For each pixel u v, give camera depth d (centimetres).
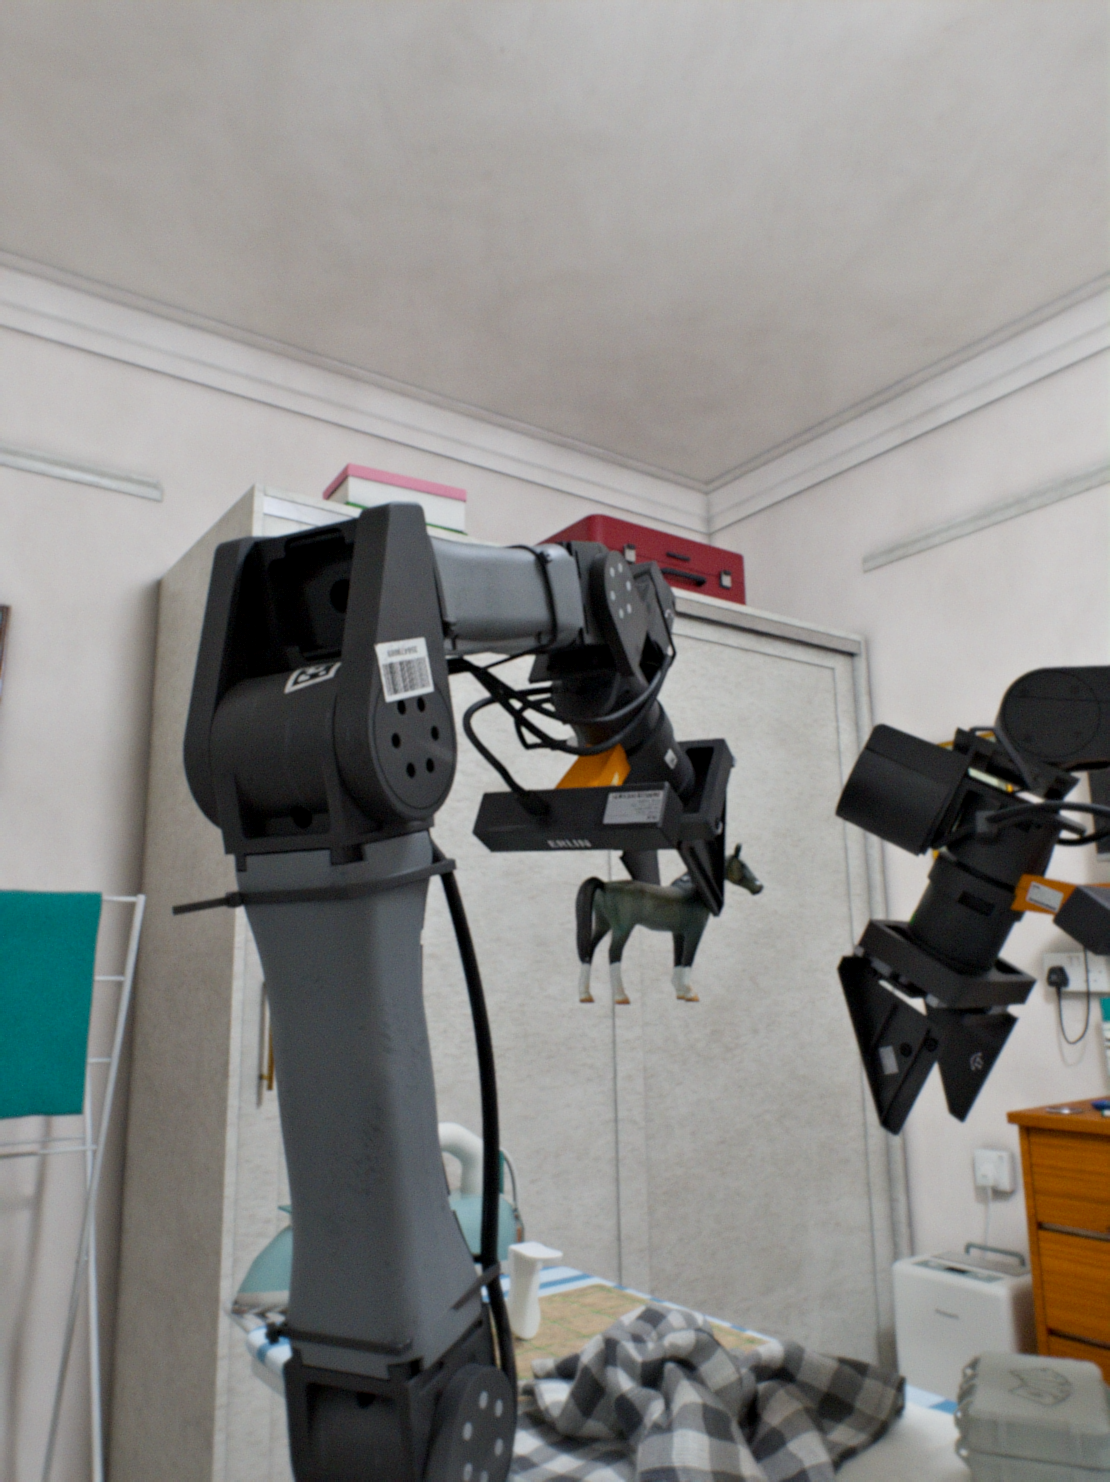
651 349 278.7
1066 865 254.2
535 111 200.5
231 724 40.4
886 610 304.7
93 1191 192.0
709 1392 62.1
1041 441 271.1
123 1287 219.6
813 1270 260.6
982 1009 67.6
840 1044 279.8
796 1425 60.7
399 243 236.4
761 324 268.5
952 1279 234.4
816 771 293.0
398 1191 39.5
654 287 253.2
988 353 279.1
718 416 313.2
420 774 40.4
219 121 201.5
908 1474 61.3
